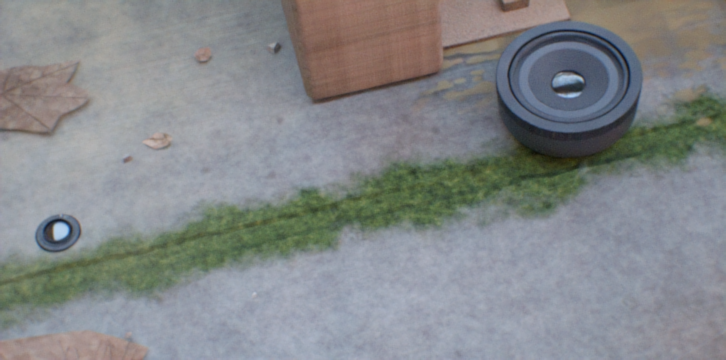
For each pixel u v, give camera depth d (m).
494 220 0.705
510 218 0.705
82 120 0.758
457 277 0.689
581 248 0.693
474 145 0.732
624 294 0.677
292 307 0.686
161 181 0.732
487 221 0.705
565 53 0.727
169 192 0.728
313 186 0.724
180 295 0.694
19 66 0.777
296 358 0.670
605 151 0.724
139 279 0.700
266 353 0.673
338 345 0.672
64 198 0.731
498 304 0.679
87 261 0.708
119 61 0.779
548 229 0.700
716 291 0.675
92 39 0.789
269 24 0.787
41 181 0.738
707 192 0.706
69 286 0.701
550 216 0.704
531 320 0.673
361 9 0.704
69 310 0.693
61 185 0.735
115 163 0.741
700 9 0.768
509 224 0.703
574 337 0.666
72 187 0.734
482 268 0.690
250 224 0.714
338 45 0.720
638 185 0.711
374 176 0.725
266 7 0.794
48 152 0.748
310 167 0.731
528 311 0.676
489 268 0.690
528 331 0.670
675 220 0.698
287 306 0.686
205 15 0.794
